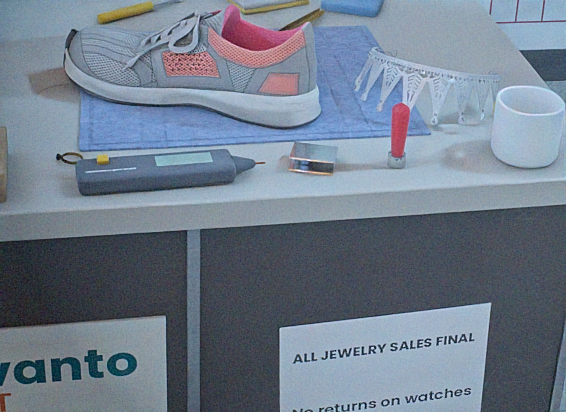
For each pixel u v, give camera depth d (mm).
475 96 1342
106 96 1247
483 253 1231
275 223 1135
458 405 1311
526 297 1270
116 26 1428
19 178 1112
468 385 1302
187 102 1246
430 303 1241
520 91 1234
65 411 1181
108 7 1476
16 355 1138
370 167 1185
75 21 1432
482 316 1265
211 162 1127
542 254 1250
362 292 1214
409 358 1265
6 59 1327
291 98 1220
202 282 1161
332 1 1518
